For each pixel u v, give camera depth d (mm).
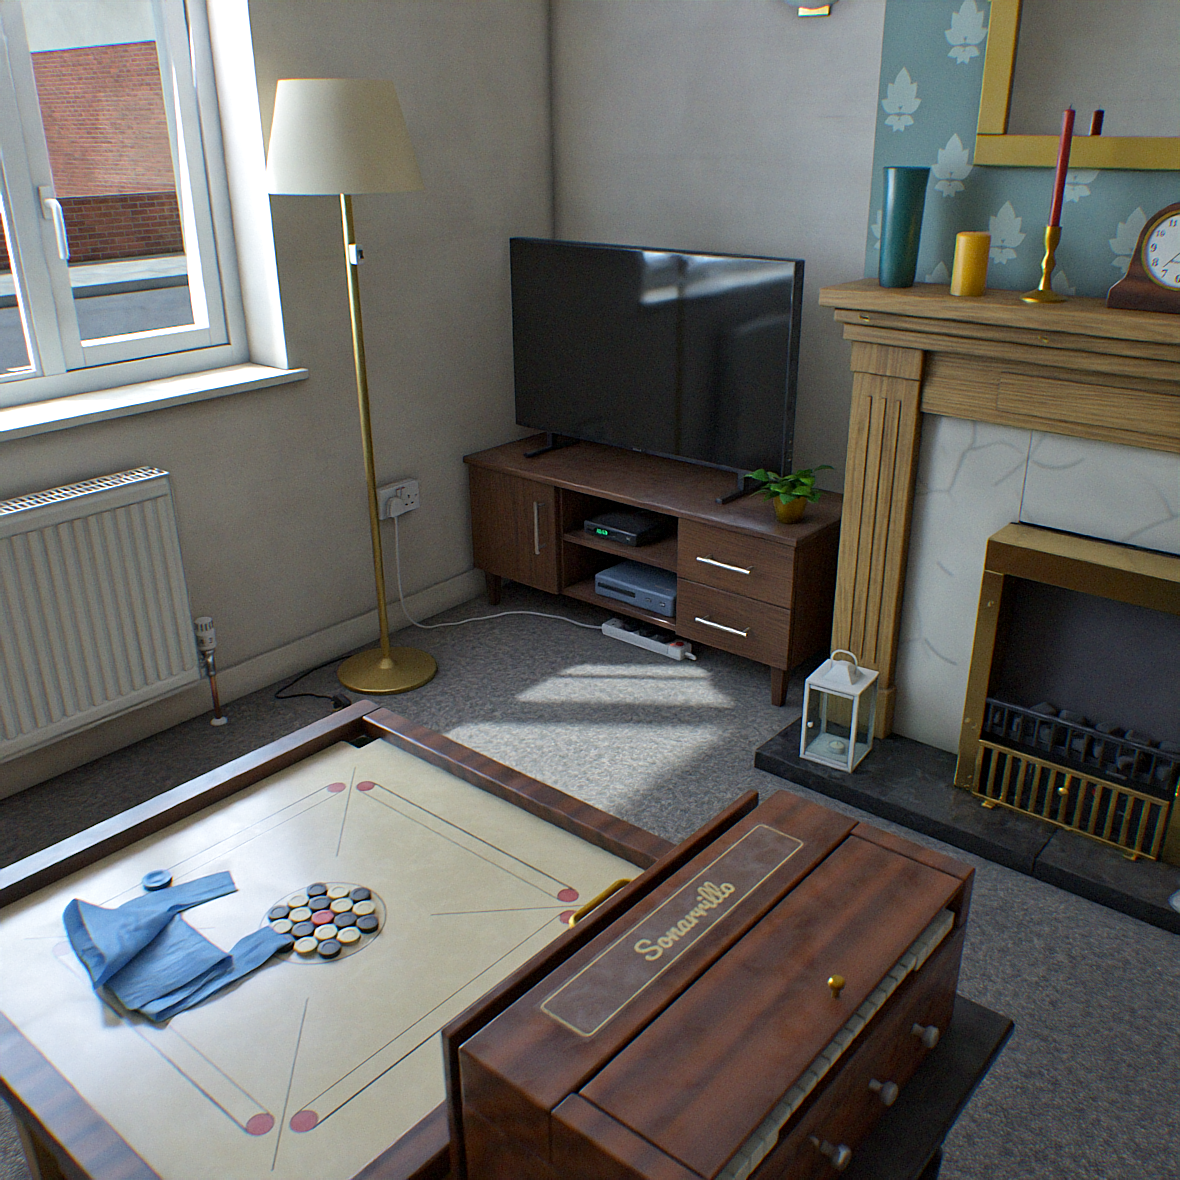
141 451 2673
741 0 2927
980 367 2320
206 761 2755
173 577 2673
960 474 2446
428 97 3061
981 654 2401
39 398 2623
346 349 3060
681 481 3183
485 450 3493
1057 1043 1897
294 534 3080
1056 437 2288
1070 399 2217
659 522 3276
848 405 3088
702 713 2963
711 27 3005
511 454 3449
